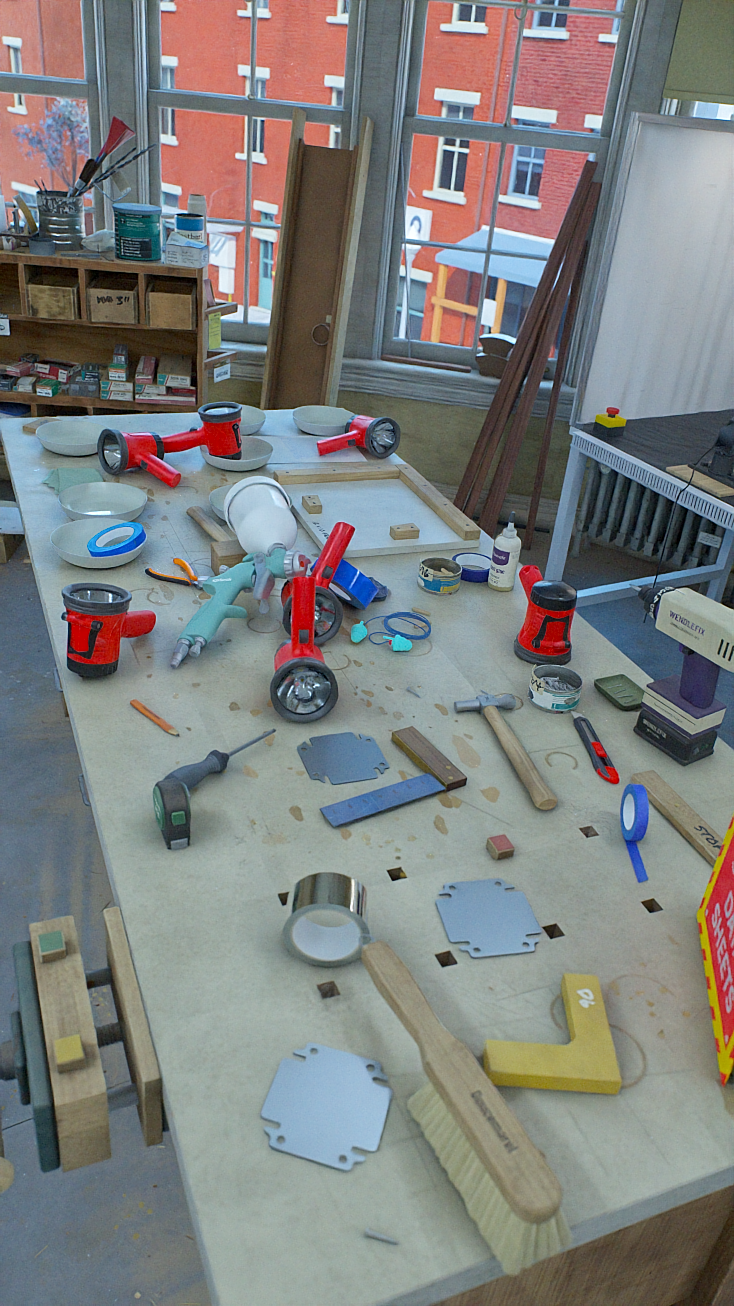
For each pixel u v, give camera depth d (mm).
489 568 2065
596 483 4192
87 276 3430
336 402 4473
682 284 3088
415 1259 878
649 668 3545
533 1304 1378
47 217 3395
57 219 3394
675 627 1515
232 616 1735
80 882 2403
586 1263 1375
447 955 1192
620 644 3680
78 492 2219
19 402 3581
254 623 1829
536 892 1287
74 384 3562
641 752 1582
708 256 3075
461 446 4480
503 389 4190
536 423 4366
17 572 3747
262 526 1837
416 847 1341
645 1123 1013
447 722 1606
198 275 3401
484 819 1404
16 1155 1809
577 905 1273
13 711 2981
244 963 1144
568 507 3245
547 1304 1397
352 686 1674
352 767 1477
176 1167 1816
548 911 1259
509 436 4264
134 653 1703
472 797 1445
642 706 1602
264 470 2509
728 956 1109
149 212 3313
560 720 1641
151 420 2763
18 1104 1895
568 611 1748
